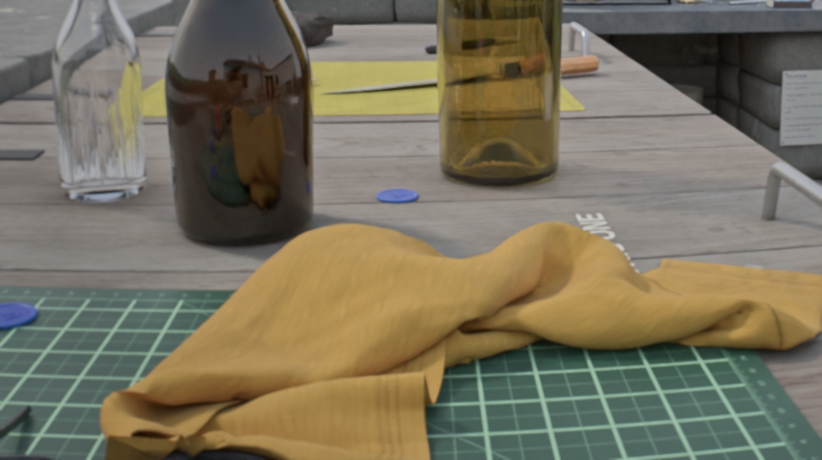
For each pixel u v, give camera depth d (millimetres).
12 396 364
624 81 1178
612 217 652
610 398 394
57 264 525
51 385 377
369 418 353
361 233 502
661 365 425
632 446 355
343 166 769
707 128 925
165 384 343
